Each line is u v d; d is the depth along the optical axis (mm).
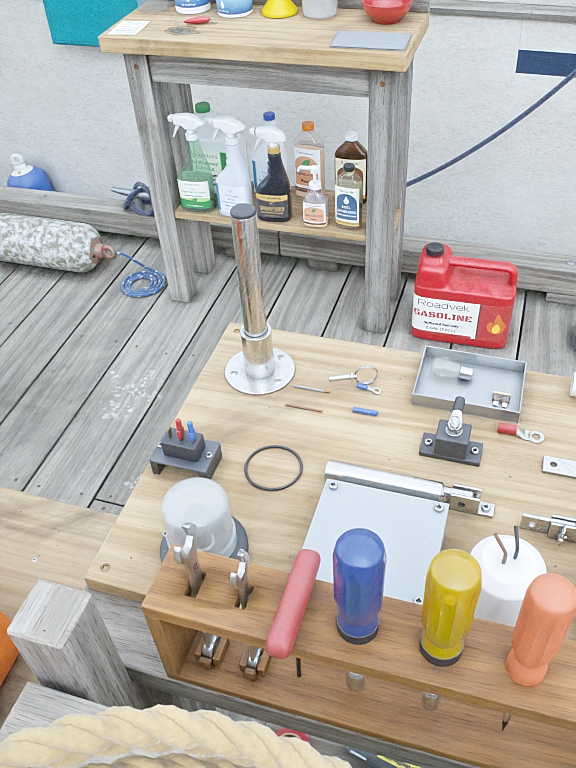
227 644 615
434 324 2161
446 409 789
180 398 2087
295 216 2120
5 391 2143
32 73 2746
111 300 2433
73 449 1969
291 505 711
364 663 494
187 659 613
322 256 2454
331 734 588
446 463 739
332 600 529
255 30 1773
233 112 2612
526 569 553
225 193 2084
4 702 685
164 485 736
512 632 504
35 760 272
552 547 663
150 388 2122
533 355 2142
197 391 830
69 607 507
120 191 2566
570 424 767
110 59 2613
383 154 1847
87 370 2192
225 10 1839
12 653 691
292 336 890
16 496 861
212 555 561
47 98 2802
